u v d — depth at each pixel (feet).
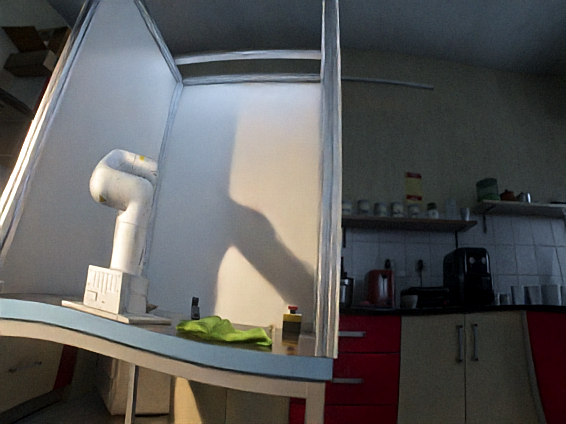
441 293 4.787
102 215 3.003
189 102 4.700
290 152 4.291
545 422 3.514
